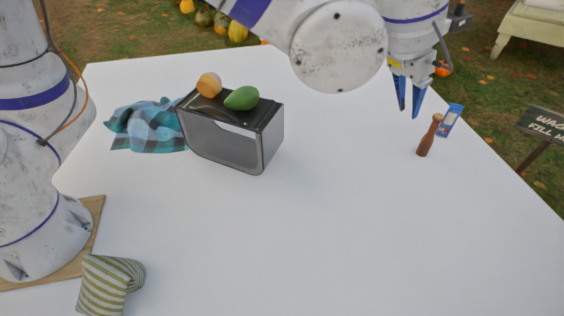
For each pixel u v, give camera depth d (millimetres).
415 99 558
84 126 681
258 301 580
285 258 640
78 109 654
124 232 691
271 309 570
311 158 844
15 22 467
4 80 505
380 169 811
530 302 570
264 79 1138
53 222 594
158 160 850
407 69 504
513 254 637
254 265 631
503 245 652
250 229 690
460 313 559
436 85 2481
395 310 565
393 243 660
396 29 436
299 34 282
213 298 586
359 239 668
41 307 580
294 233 681
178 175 809
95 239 680
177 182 792
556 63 2690
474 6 3678
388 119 959
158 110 949
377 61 295
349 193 757
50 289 603
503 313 558
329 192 760
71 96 616
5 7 447
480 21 3349
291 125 946
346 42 282
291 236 676
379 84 1100
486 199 737
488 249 646
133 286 560
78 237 639
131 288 562
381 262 630
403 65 507
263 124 688
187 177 804
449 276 607
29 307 580
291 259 638
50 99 562
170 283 607
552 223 687
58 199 613
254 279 610
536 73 2594
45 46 537
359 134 911
